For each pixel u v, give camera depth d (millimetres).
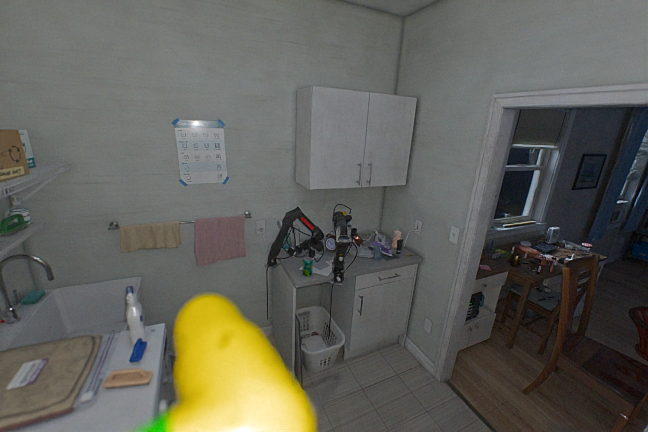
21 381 885
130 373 973
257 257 2287
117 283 1787
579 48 1221
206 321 402
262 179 2114
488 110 1634
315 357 2112
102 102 1590
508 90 1520
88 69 1523
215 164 1943
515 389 2138
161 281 2024
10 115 1446
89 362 986
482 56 1638
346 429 1796
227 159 1968
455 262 1943
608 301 3377
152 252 1941
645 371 1785
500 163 1684
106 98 1593
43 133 1522
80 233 1731
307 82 2040
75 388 887
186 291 2123
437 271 2102
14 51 1383
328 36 2006
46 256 1691
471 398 2050
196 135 1840
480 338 2511
